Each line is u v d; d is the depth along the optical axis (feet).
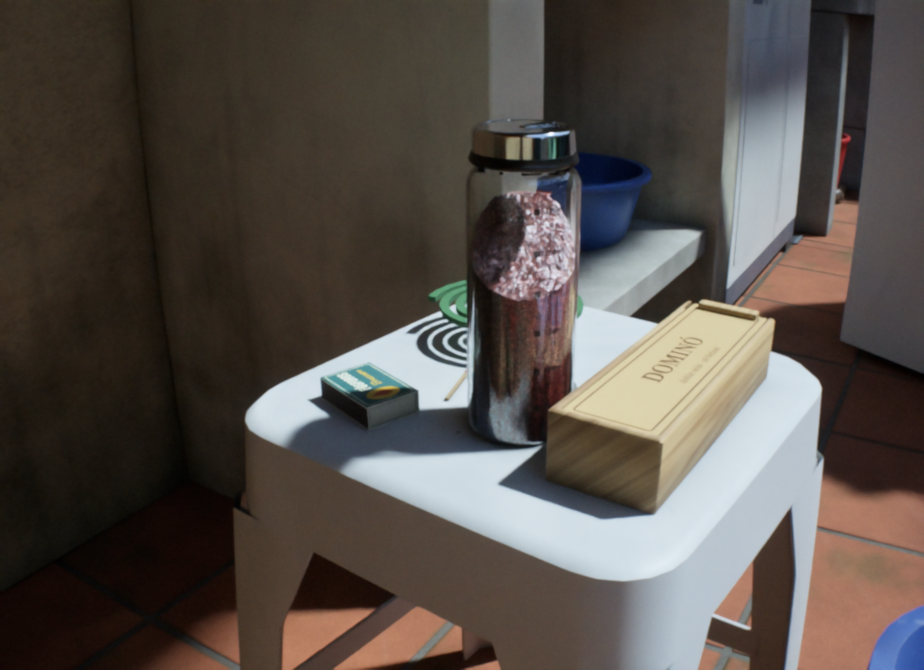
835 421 4.640
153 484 3.996
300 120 3.037
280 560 1.745
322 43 2.872
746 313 1.778
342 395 1.691
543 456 1.544
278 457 1.657
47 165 3.178
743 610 3.229
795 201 7.625
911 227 4.890
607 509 1.381
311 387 1.820
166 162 3.499
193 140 3.368
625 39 5.048
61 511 3.546
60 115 3.176
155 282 3.786
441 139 2.753
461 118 2.687
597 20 5.099
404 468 1.513
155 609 3.280
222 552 3.649
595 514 1.369
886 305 5.172
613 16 5.036
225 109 3.217
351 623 3.230
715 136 4.961
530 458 1.538
